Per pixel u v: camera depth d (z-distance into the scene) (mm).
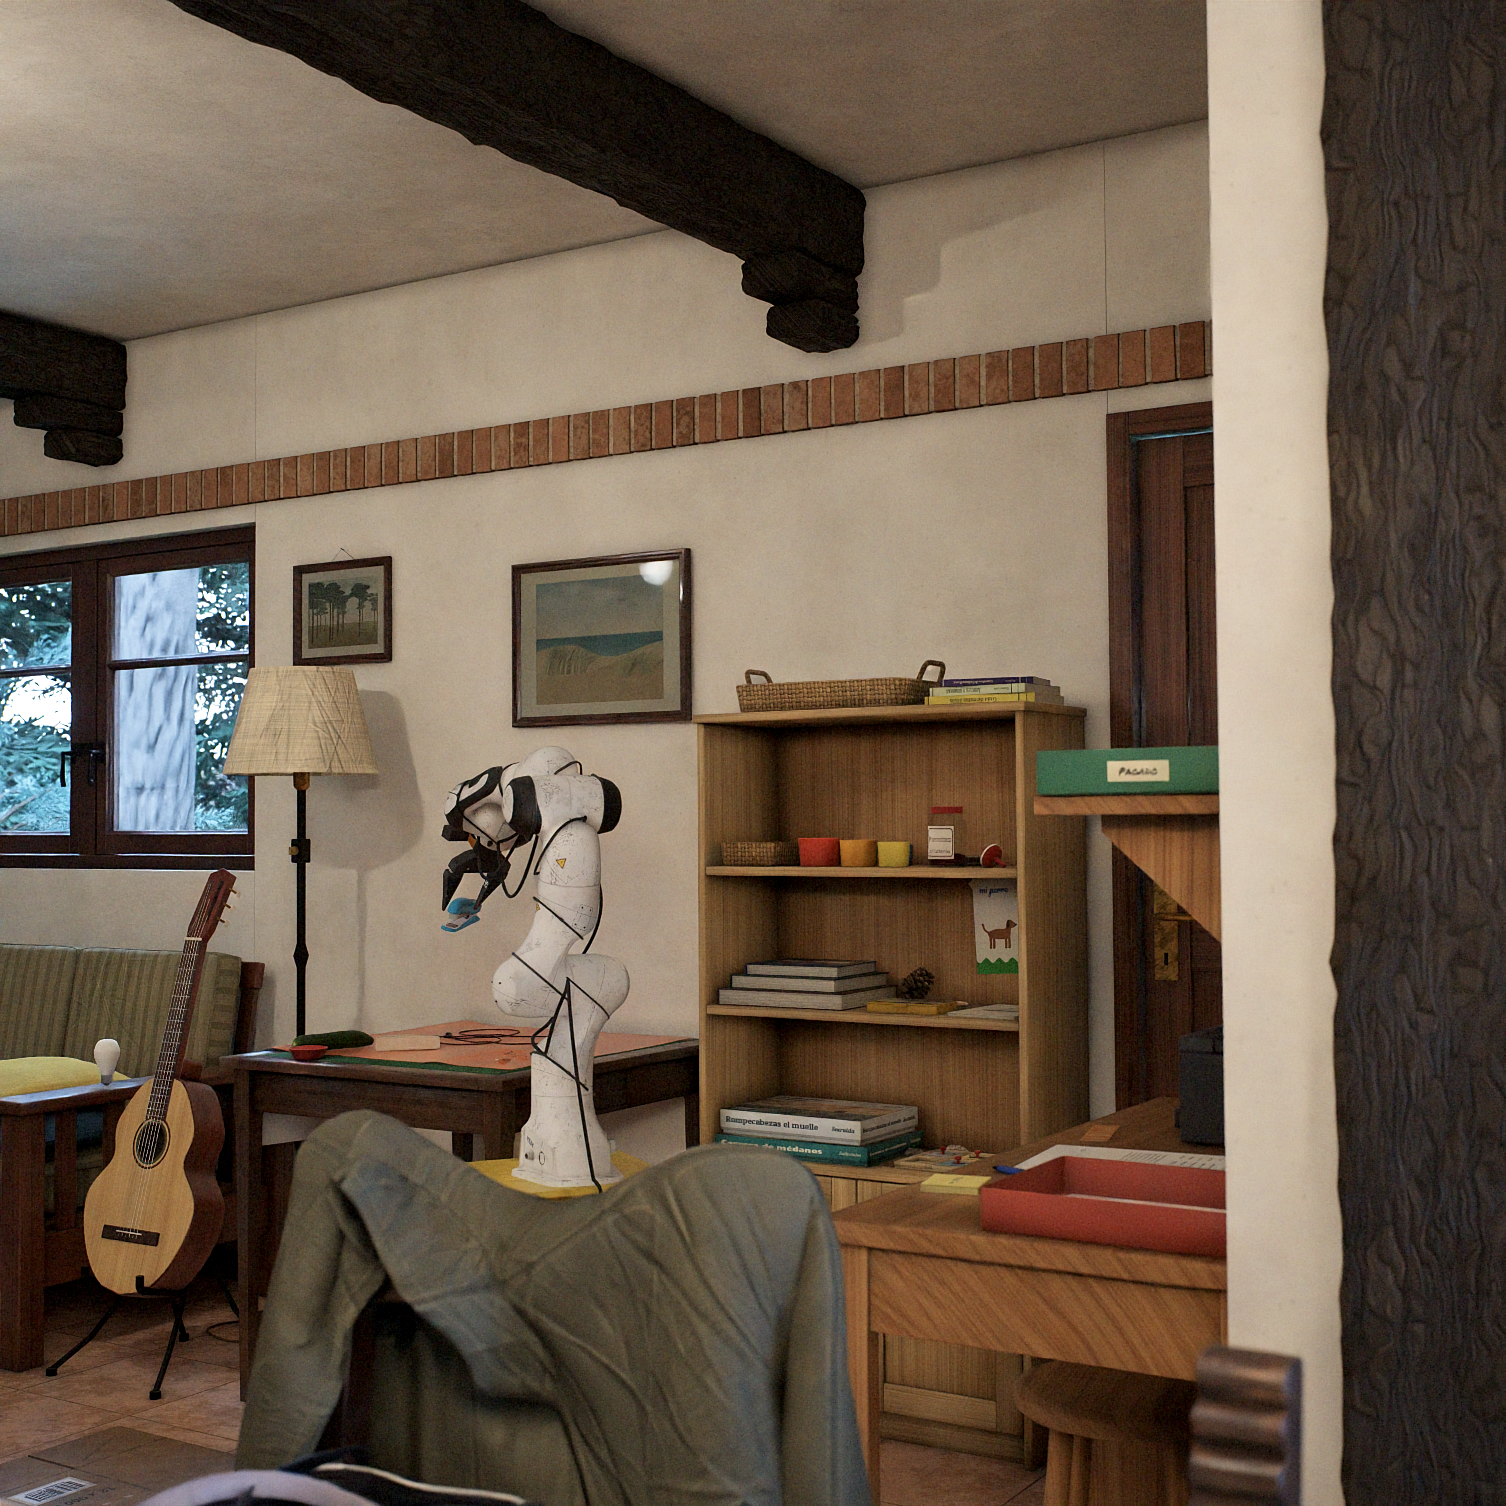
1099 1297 2117
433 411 4898
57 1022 5219
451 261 4769
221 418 5310
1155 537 3890
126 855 5542
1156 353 3853
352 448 5017
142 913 5423
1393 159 1689
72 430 5398
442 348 4888
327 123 3826
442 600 4863
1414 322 1677
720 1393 1447
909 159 4058
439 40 3050
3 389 5275
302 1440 1583
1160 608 3881
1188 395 3836
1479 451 1651
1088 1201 2140
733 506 4405
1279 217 1876
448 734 4840
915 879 4098
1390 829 1677
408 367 4947
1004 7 3303
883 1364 3779
